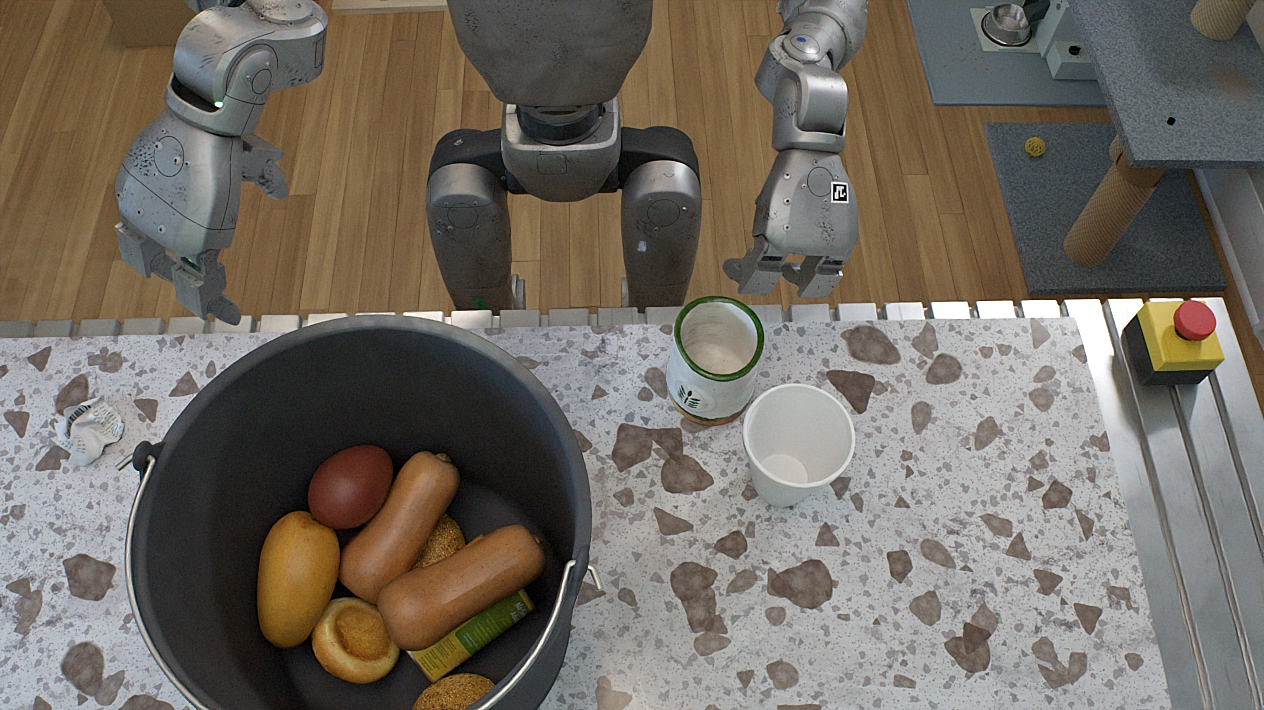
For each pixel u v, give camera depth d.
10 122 2.096
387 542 0.796
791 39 0.838
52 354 0.975
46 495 0.902
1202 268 1.935
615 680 0.836
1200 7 1.700
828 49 0.853
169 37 2.188
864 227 1.990
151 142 0.616
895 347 0.996
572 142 1.097
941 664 0.846
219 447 0.697
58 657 0.830
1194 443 0.951
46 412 0.944
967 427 0.955
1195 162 1.582
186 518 0.675
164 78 2.158
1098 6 1.746
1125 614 0.867
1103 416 0.964
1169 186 2.034
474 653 0.804
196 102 0.639
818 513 0.911
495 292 1.269
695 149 2.077
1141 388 0.980
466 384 0.741
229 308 0.690
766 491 0.874
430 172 1.169
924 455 0.940
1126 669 0.843
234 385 0.676
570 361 0.982
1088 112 2.156
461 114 2.114
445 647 0.775
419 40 2.218
